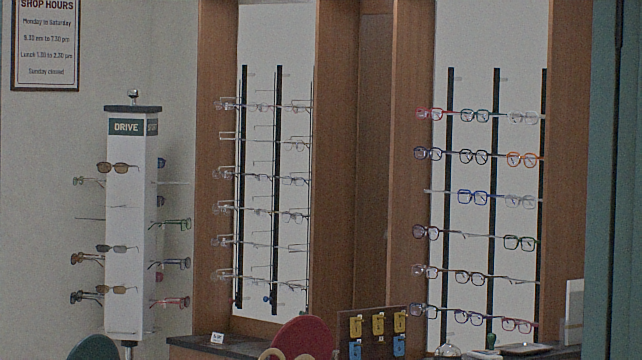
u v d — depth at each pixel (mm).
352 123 6099
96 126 6929
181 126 6952
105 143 6966
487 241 5621
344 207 6098
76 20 6814
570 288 5059
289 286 6150
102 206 6975
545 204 5190
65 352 6892
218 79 6542
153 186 6683
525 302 5501
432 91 5800
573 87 5241
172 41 6985
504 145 5555
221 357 6234
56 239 6828
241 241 6500
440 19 5760
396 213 5716
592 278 2225
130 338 6623
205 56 6491
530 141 5470
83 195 6906
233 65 6589
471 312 5597
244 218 6579
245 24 6547
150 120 6614
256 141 6263
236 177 6568
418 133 5766
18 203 6693
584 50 5267
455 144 5721
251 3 6524
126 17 6999
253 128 6525
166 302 6593
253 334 6546
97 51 6910
